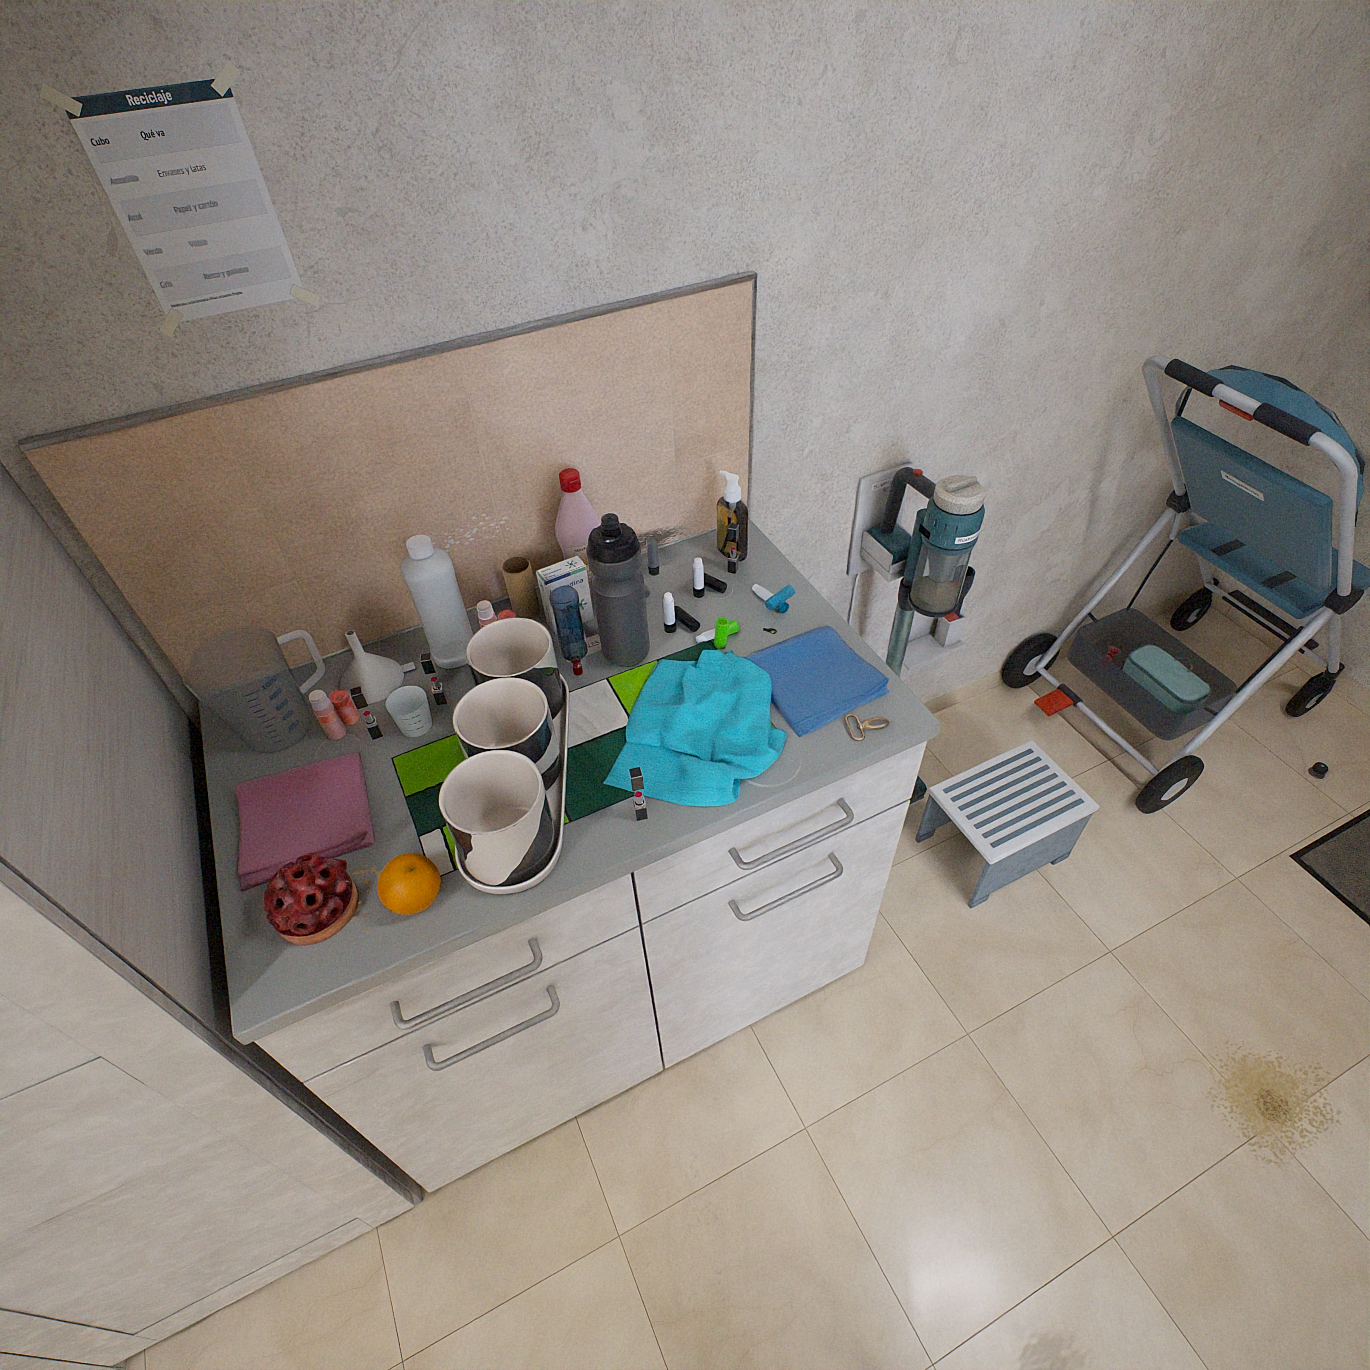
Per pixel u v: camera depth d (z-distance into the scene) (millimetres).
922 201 1245
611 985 1260
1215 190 1501
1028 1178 1545
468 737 1070
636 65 959
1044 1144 1583
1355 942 1835
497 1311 1435
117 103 785
